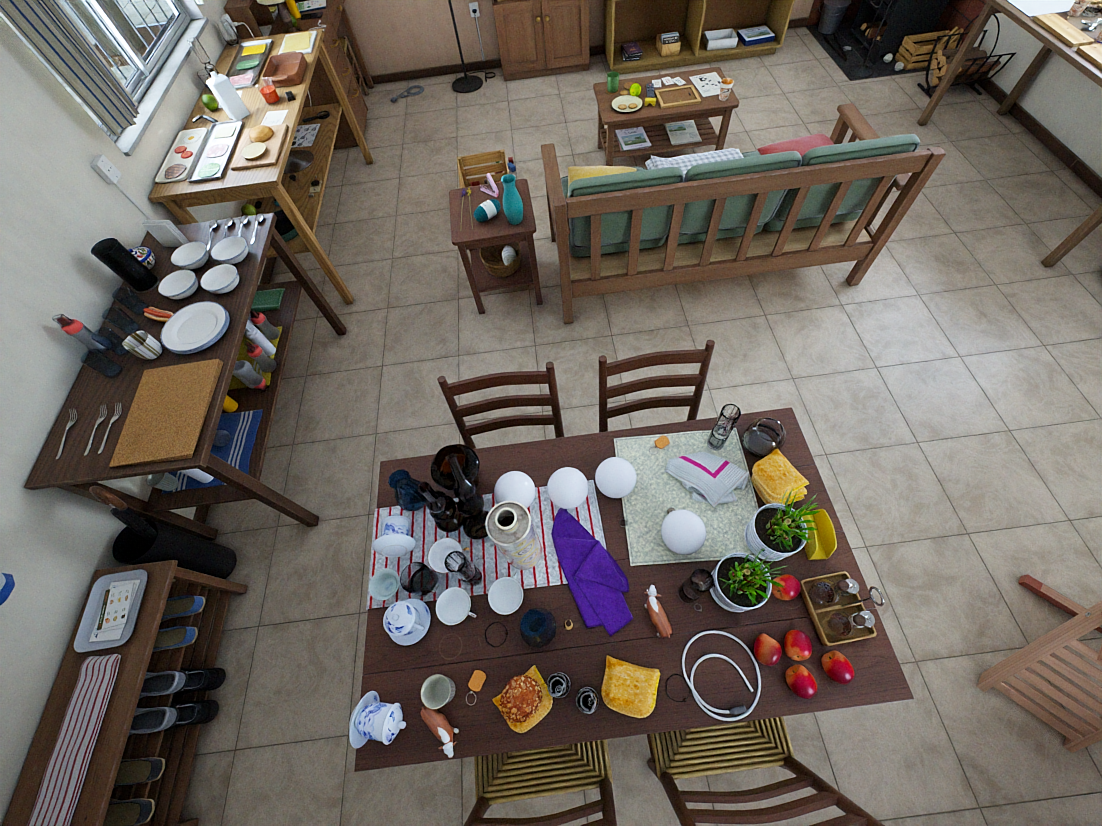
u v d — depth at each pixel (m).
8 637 1.474
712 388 2.493
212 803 1.756
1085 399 2.319
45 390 1.674
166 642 1.809
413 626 1.231
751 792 1.197
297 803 1.739
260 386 2.107
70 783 1.411
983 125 3.433
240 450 2.012
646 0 3.990
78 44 1.836
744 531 1.372
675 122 3.434
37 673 1.538
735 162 2.090
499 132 3.812
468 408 1.661
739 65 4.068
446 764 1.767
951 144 3.351
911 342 2.551
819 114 3.637
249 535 2.265
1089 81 2.973
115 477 1.568
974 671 1.798
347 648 1.988
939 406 2.353
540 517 1.434
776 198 2.284
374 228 3.326
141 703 1.721
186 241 2.112
